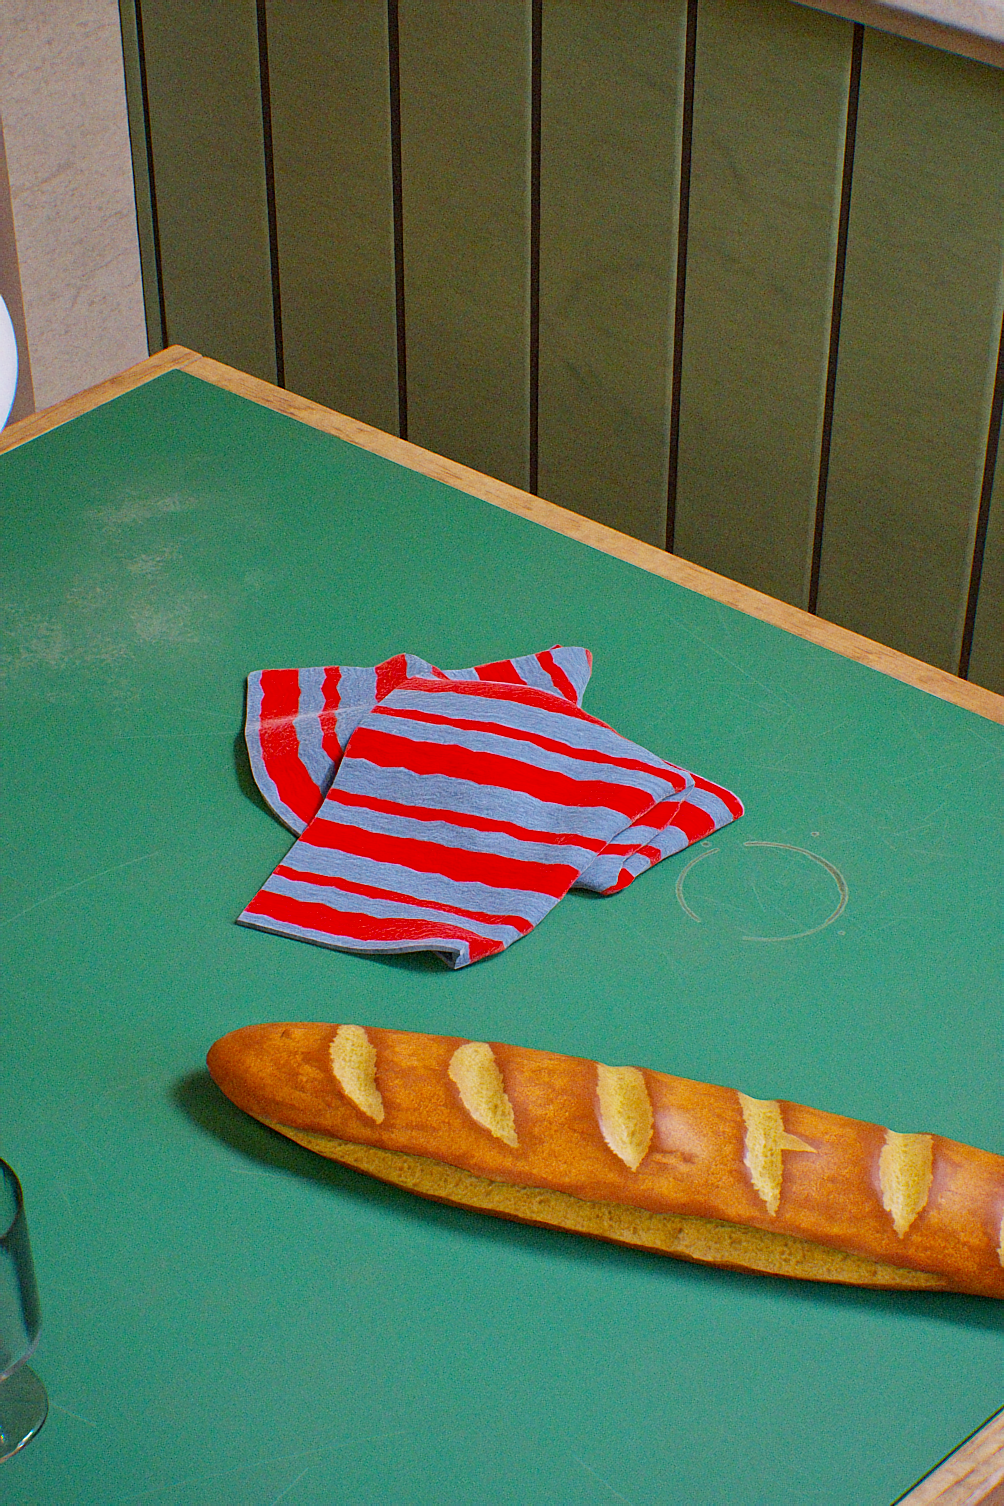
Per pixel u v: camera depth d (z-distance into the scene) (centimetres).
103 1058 128.2
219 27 191.0
